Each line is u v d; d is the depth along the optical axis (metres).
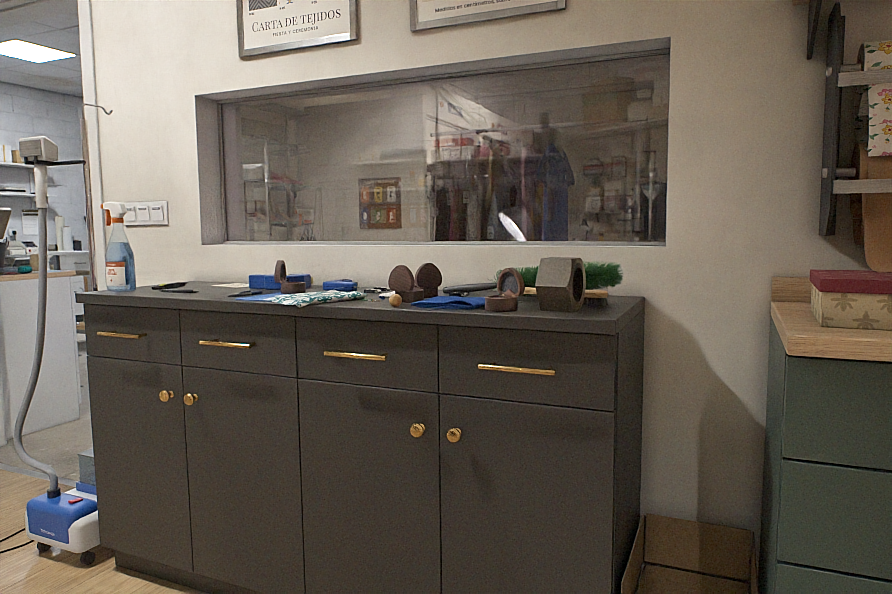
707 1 1.545
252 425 1.691
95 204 2.467
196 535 1.817
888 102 1.276
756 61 1.515
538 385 1.355
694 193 1.599
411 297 1.563
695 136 1.585
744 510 1.624
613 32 1.640
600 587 1.343
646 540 1.690
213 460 1.761
